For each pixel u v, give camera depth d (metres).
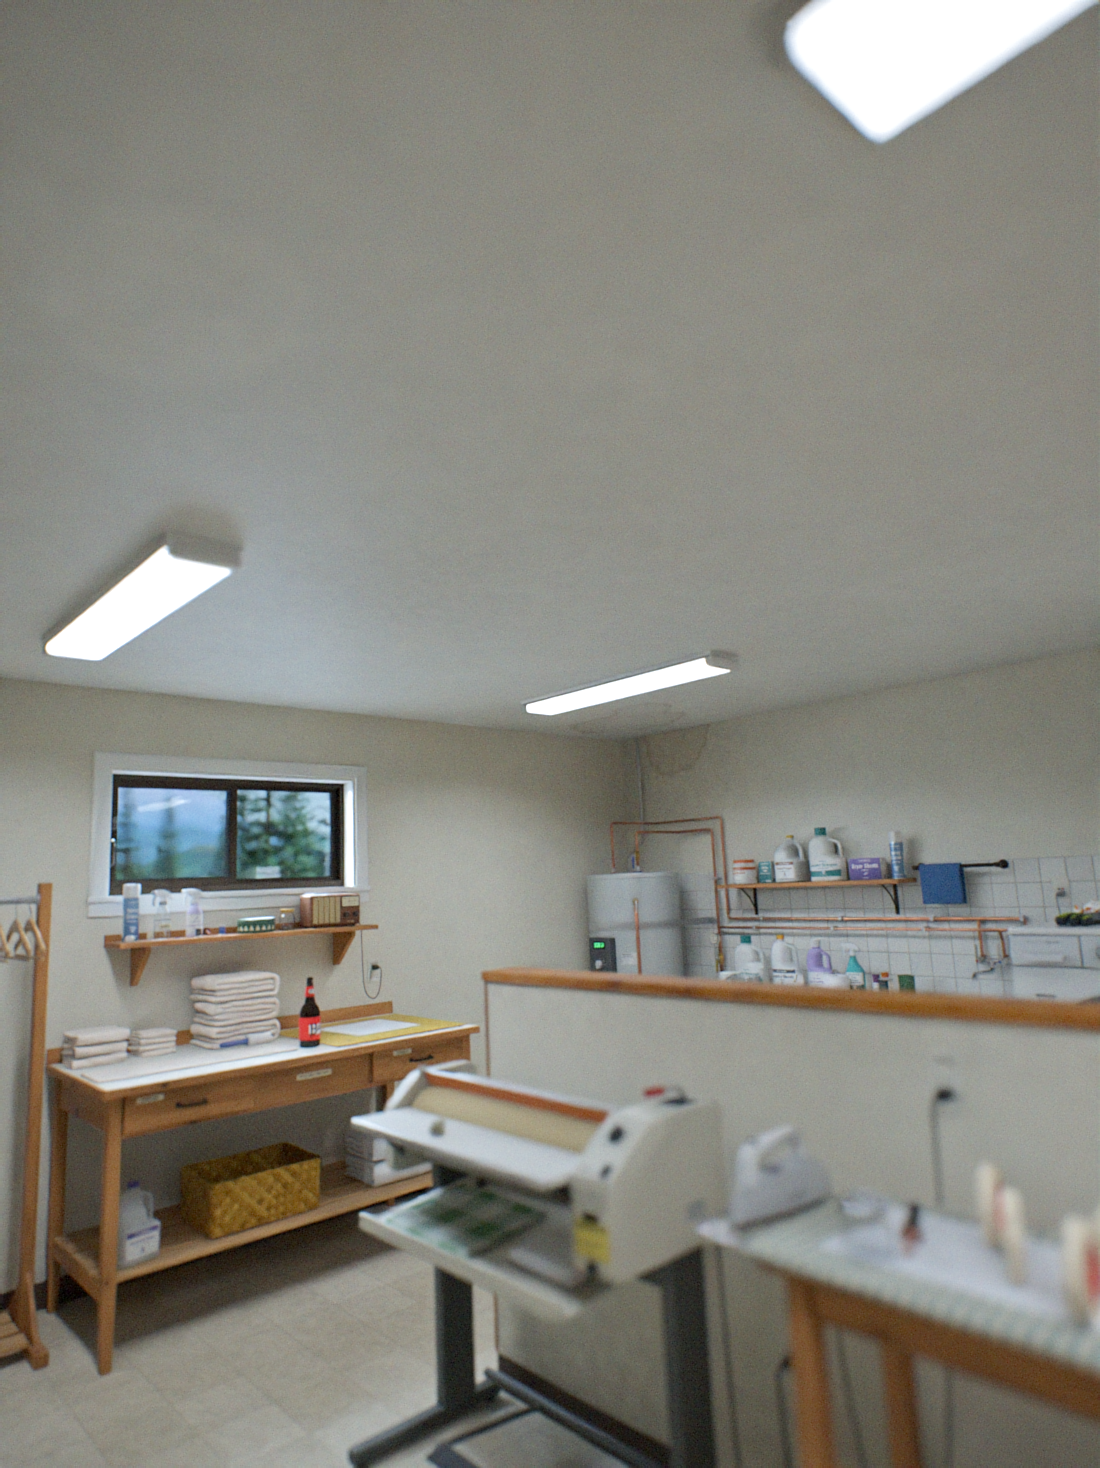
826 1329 2.020
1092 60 1.059
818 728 5.042
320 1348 3.086
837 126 1.057
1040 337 1.616
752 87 1.075
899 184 1.238
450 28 0.985
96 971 3.780
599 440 1.924
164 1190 3.827
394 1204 4.458
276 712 4.500
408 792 4.948
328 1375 2.911
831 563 2.764
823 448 2.006
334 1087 3.661
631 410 1.806
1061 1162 1.700
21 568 2.513
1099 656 4.026
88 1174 3.648
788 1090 2.137
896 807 4.669
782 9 0.970
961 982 4.358
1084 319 1.568
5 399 1.669
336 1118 4.387
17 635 3.137
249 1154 3.835
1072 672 4.102
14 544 2.343
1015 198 1.274
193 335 1.503
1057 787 4.111
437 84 1.053
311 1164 3.667
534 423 1.841
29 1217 3.258
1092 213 1.310
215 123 1.092
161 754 4.094
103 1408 2.779
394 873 4.812
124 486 2.041
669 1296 2.051
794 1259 1.550
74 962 3.731
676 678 3.988
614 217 1.277
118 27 0.967
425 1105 2.635
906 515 2.411
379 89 1.056
